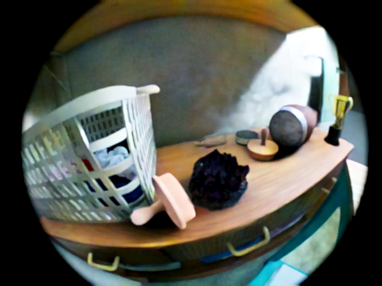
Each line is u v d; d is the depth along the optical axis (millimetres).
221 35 316
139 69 322
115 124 375
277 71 402
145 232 157
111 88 91
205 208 186
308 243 485
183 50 323
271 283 264
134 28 255
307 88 463
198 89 387
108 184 126
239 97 424
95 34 213
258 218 159
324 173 188
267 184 214
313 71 425
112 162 203
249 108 450
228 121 456
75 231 134
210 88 393
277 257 383
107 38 245
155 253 177
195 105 408
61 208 125
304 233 255
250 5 193
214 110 428
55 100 265
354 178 105
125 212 189
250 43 340
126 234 151
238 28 309
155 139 429
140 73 328
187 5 209
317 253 378
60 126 77
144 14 214
